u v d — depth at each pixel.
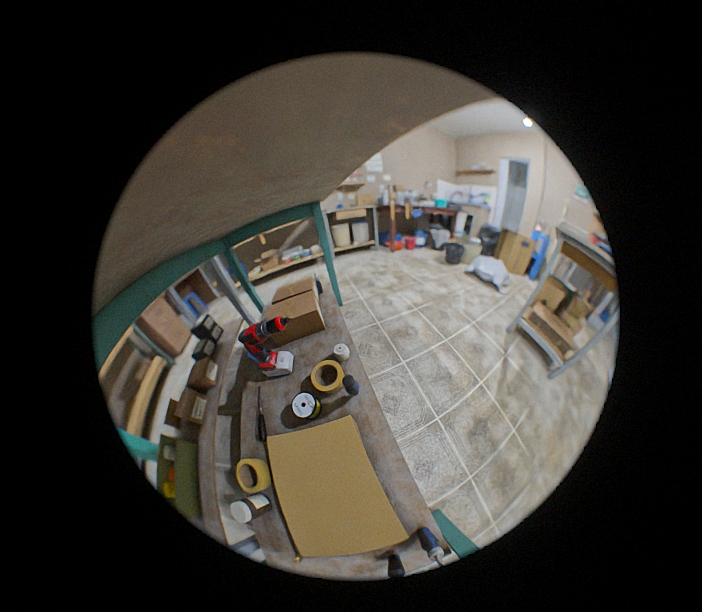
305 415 0.302
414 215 1.557
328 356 0.506
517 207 1.373
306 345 0.558
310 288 0.665
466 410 0.413
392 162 1.433
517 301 0.824
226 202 0.135
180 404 0.234
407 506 0.122
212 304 1.716
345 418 0.314
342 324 0.626
